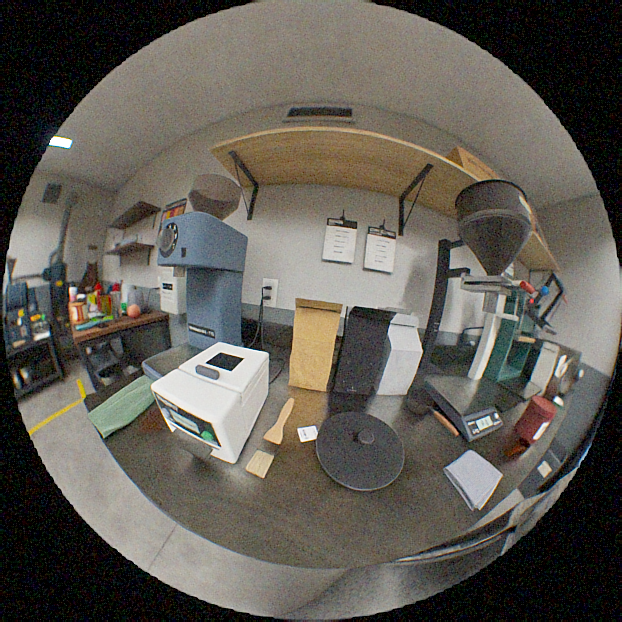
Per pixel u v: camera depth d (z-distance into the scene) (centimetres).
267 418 24.6
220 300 37.5
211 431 11.6
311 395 33.9
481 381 33.7
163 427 13.9
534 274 36.0
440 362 54.8
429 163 24.2
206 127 45.2
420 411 25.8
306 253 55.3
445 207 40.5
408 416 26.3
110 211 64.6
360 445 18.9
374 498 9.8
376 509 8.0
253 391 21.7
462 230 25.3
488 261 21.1
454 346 52.8
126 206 61.5
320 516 7.8
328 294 56.9
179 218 22.5
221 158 31.8
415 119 33.8
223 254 33.2
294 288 57.9
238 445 15.0
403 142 21.3
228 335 42.6
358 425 23.8
